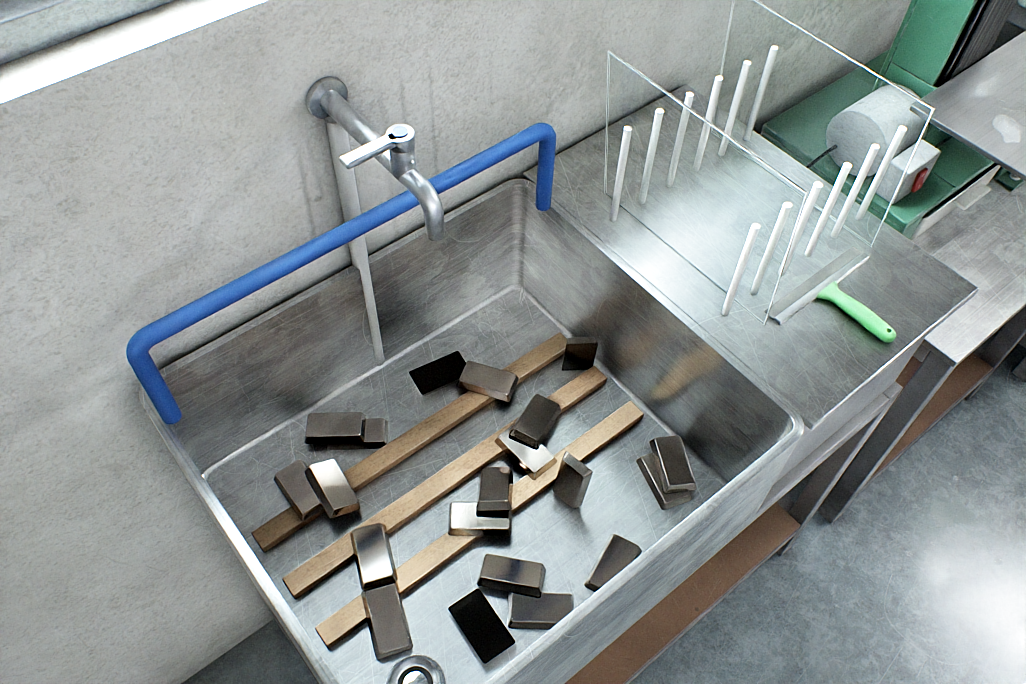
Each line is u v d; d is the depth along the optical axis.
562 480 1.163
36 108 0.743
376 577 1.089
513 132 1.193
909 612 1.755
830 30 1.608
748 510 1.103
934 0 1.309
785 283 1.136
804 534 1.851
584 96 1.245
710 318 1.099
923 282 1.143
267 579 0.884
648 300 1.134
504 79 1.109
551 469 1.204
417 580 1.107
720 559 1.645
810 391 1.036
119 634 1.385
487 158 1.049
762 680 1.669
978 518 1.882
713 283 1.133
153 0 0.799
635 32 1.223
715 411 1.141
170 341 1.030
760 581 1.787
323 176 1.015
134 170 0.845
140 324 0.981
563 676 1.022
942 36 1.328
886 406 1.344
